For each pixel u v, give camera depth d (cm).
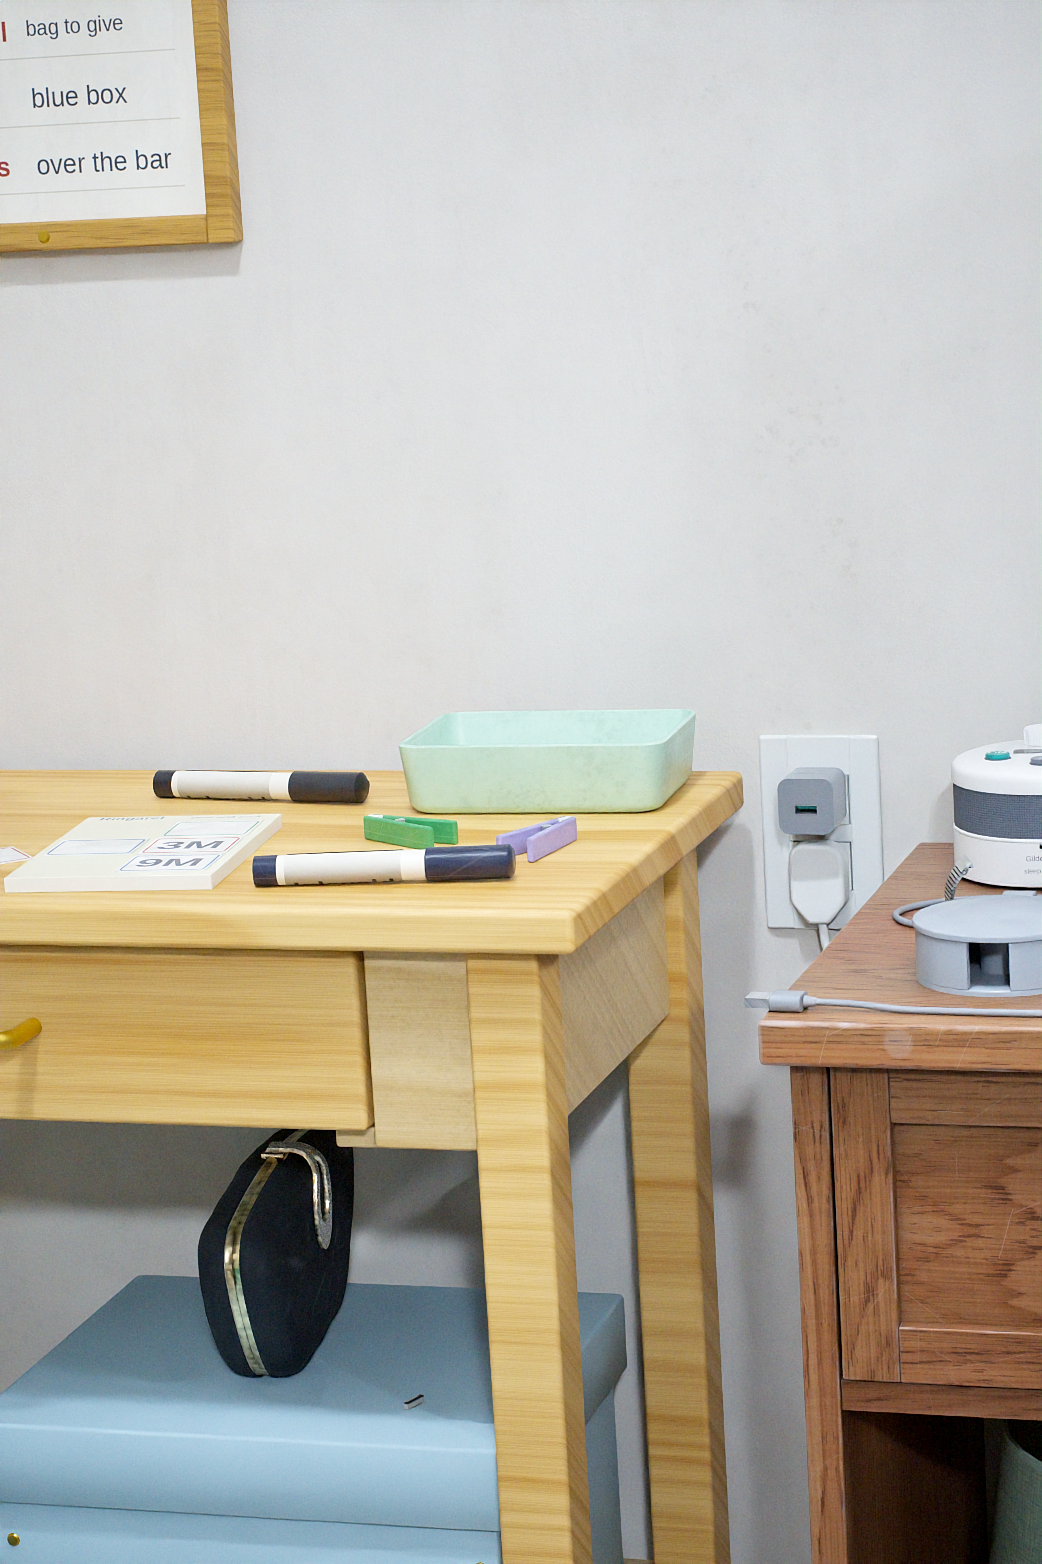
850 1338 174.3
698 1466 213.4
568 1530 186.1
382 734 218.1
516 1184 183.0
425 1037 183.4
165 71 212.9
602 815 199.5
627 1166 219.0
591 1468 208.9
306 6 210.5
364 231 212.2
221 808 207.4
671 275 207.4
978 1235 172.3
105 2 213.1
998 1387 173.3
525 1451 185.8
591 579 212.4
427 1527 192.1
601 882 183.3
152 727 222.4
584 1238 220.8
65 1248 231.3
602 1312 210.2
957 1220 172.4
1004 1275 172.3
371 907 180.6
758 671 210.6
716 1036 215.7
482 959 181.1
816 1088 172.7
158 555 220.0
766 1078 215.4
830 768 209.4
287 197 213.1
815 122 203.3
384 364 213.4
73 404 219.6
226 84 211.6
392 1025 183.8
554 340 210.2
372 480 215.1
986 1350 172.5
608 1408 212.5
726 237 206.0
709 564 210.1
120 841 195.5
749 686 210.9
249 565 218.4
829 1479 176.5
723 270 206.5
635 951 201.1
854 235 203.9
